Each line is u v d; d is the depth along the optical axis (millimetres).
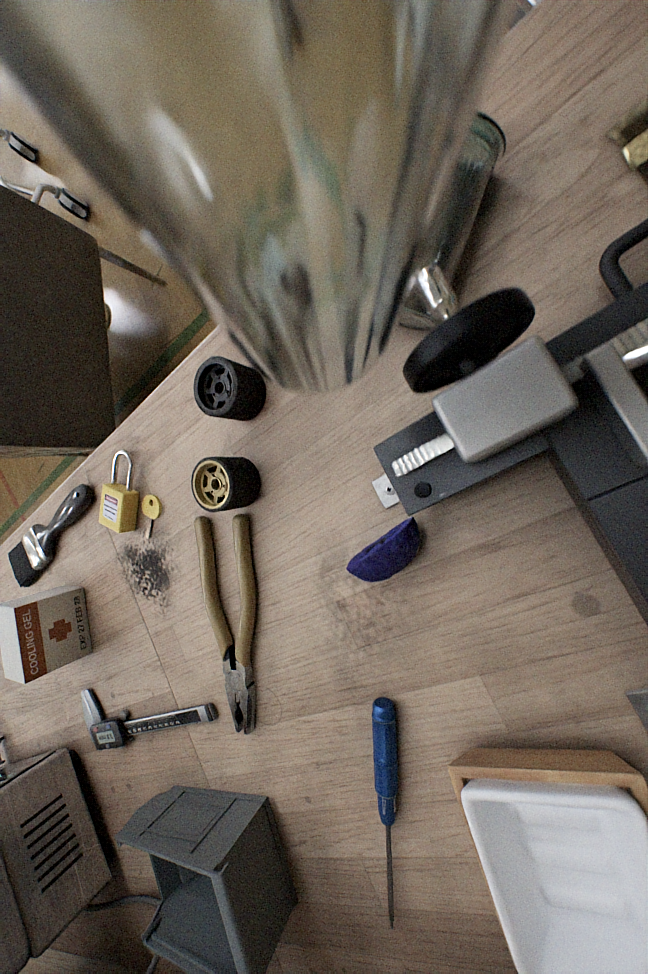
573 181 201
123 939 490
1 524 2336
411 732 274
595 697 218
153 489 381
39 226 1062
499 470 183
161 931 352
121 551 416
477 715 251
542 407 135
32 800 438
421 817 277
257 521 323
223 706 363
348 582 287
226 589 347
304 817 329
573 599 219
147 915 459
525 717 237
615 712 214
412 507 205
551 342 168
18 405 1013
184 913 362
